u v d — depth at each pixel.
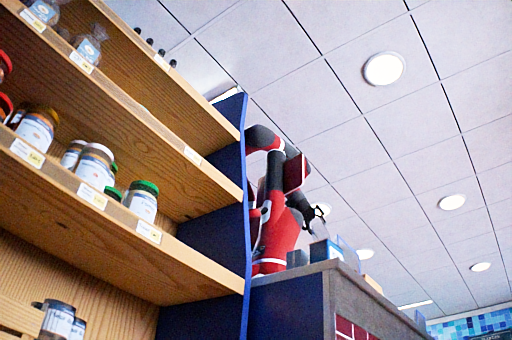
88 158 0.752
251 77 2.489
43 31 0.759
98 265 0.920
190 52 2.362
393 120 2.686
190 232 1.270
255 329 0.934
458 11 1.977
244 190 1.228
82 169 0.732
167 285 0.978
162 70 1.182
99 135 1.003
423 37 2.141
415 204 3.478
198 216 1.290
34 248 0.870
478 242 3.991
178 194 1.196
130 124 0.963
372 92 2.507
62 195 0.673
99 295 0.979
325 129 2.812
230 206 1.213
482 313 5.621
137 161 1.080
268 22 2.163
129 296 1.061
